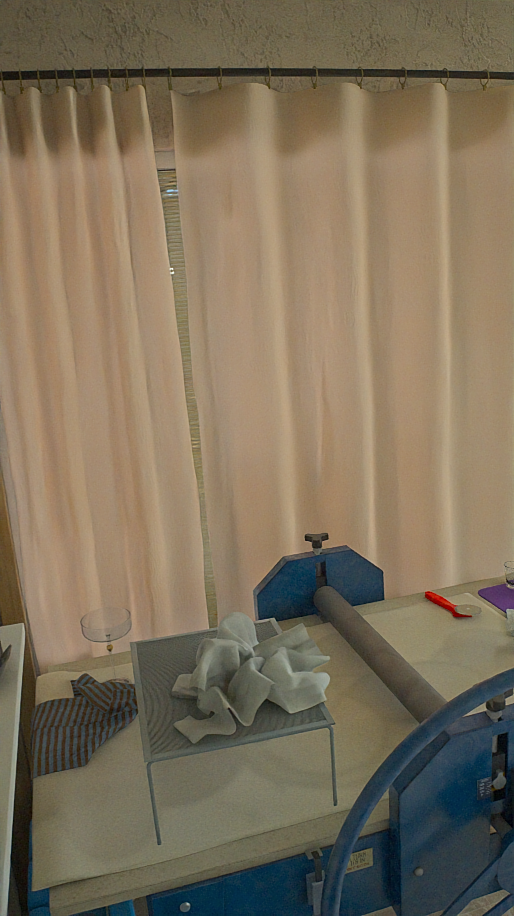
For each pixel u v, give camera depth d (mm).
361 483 1876
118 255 1608
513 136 1796
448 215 1871
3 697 867
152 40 1640
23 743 1903
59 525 1757
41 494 1682
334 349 1815
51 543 1713
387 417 1960
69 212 1596
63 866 1014
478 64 1863
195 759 1250
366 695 1410
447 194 1855
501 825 1068
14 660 959
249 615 1939
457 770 1040
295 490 1901
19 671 930
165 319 1692
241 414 1804
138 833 1084
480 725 1041
